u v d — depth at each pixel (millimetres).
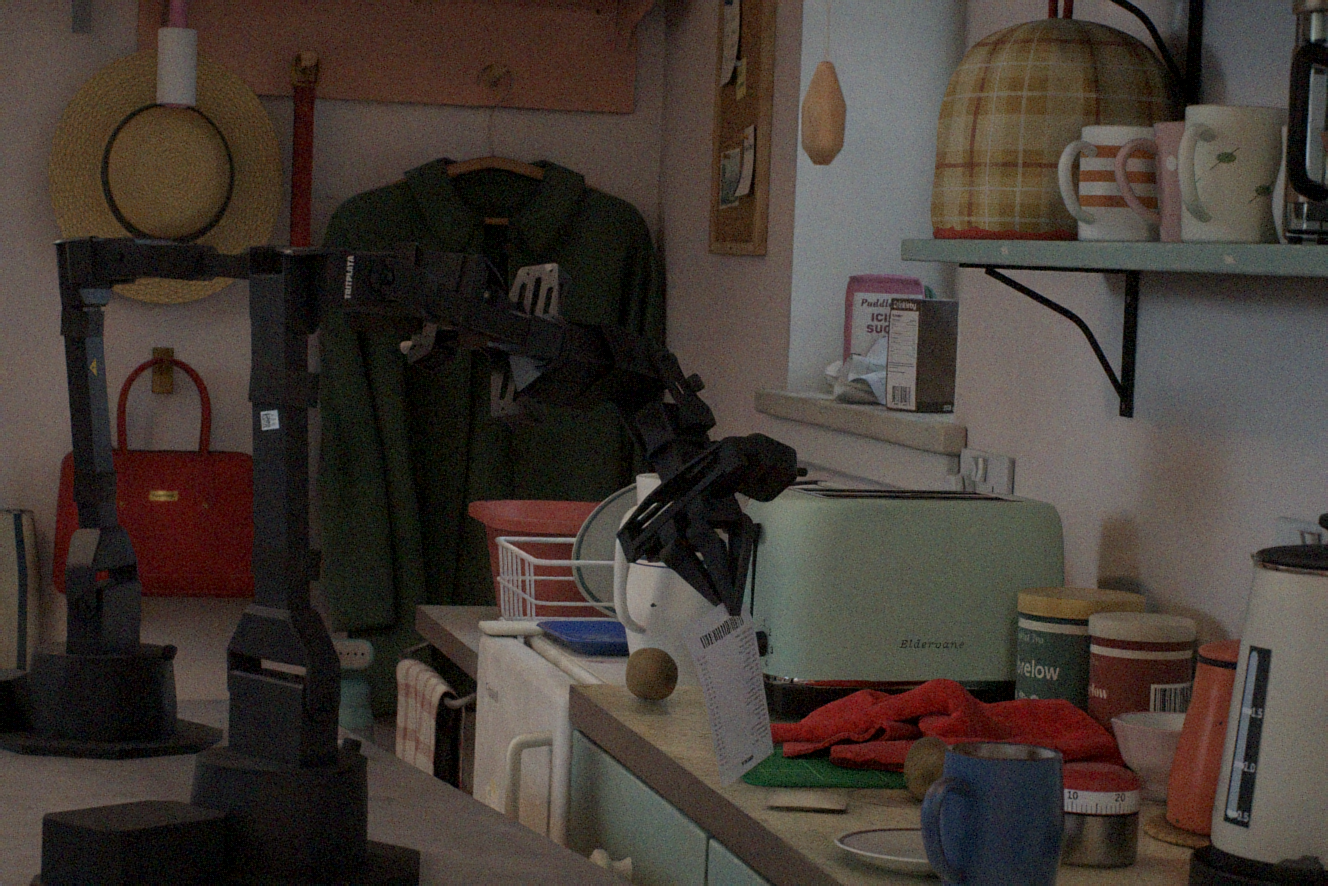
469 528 4881
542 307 2890
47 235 4763
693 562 2471
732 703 2455
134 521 4698
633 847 2717
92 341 2881
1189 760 2309
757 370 4330
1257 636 2078
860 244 4184
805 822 2325
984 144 2810
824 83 1828
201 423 4802
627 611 3076
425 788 2714
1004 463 3288
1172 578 2861
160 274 2820
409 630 4825
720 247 4484
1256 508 2683
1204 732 2302
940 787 2017
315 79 4787
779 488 2570
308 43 4810
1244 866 2065
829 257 4176
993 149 2797
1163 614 2710
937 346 3708
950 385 3722
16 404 4769
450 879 2329
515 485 4858
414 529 4809
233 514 4737
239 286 4829
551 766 3069
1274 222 2441
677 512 2487
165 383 4811
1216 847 2096
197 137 4671
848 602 2829
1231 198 2430
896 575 2839
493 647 3415
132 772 2736
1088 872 2176
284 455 2295
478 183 4849
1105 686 2654
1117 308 3012
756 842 2317
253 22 4790
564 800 3040
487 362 4853
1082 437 3095
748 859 2338
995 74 2810
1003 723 2665
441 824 2549
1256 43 2709
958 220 2850
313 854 2279
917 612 2846
